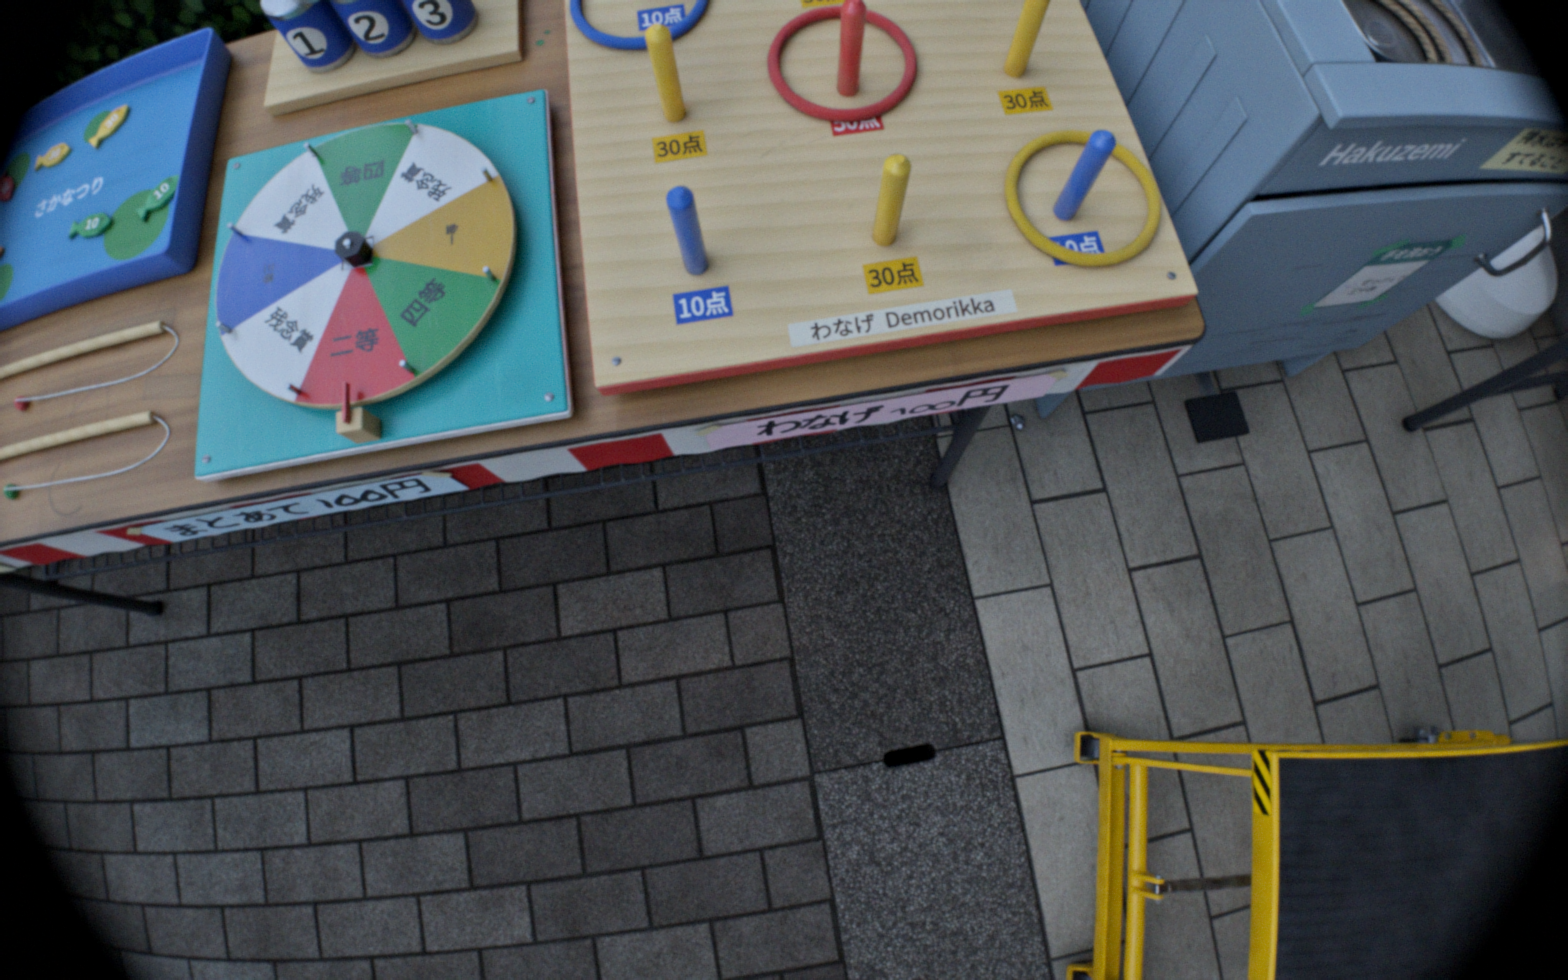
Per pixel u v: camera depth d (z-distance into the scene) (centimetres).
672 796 121.3
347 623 129.7
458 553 132.8
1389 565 130.4
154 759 122.2
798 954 114.3
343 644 128.3
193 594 130.8
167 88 77.3
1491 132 63.5
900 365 66.6
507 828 119.9
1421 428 137.9
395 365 61.5
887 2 73.0
